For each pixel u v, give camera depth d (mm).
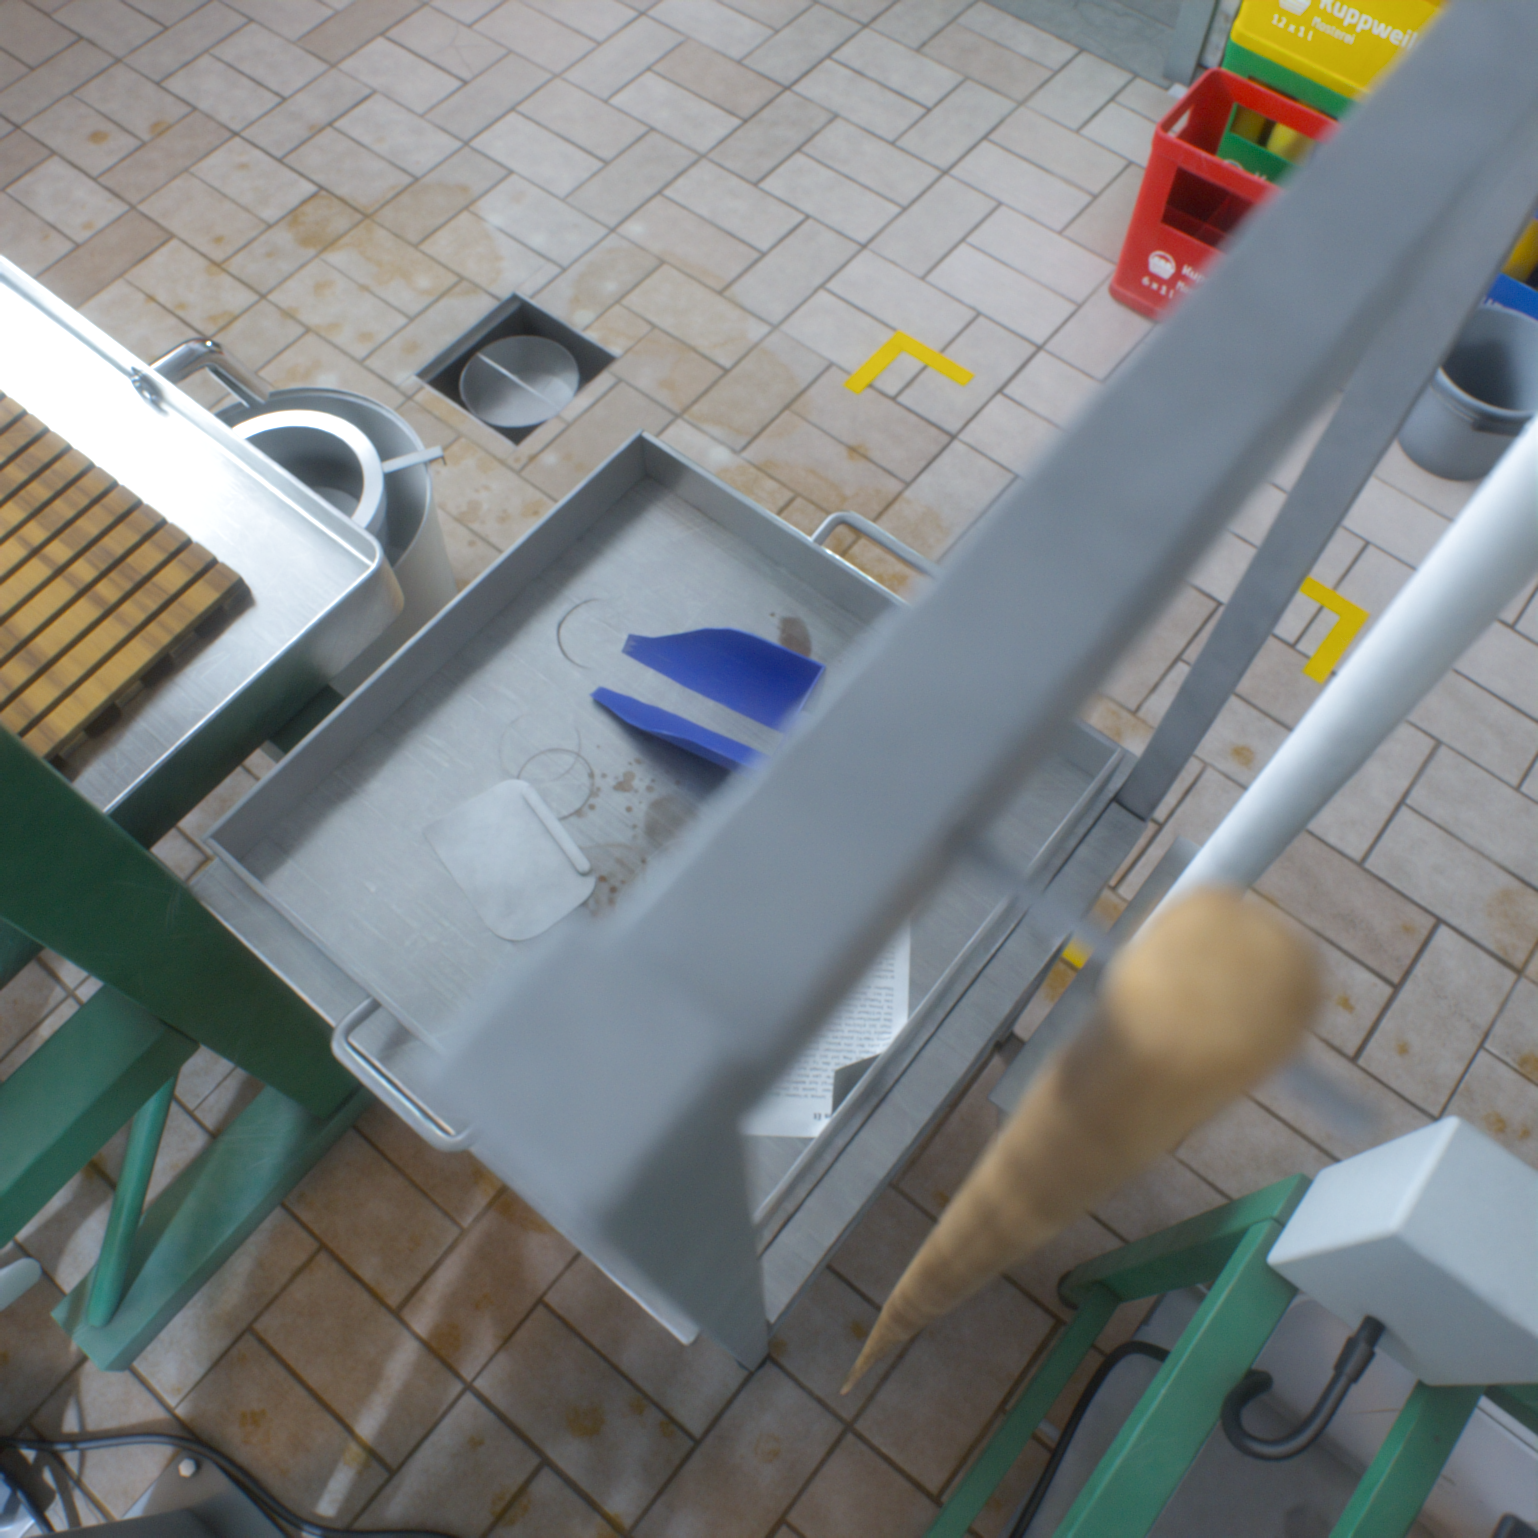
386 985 965
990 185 2371
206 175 2393
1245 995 181
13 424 1352
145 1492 1453
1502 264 523
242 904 993
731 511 1112
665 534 1139
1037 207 2347
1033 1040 995
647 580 1118
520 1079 159
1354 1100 193
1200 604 1981
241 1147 1576
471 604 1062
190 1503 1449
